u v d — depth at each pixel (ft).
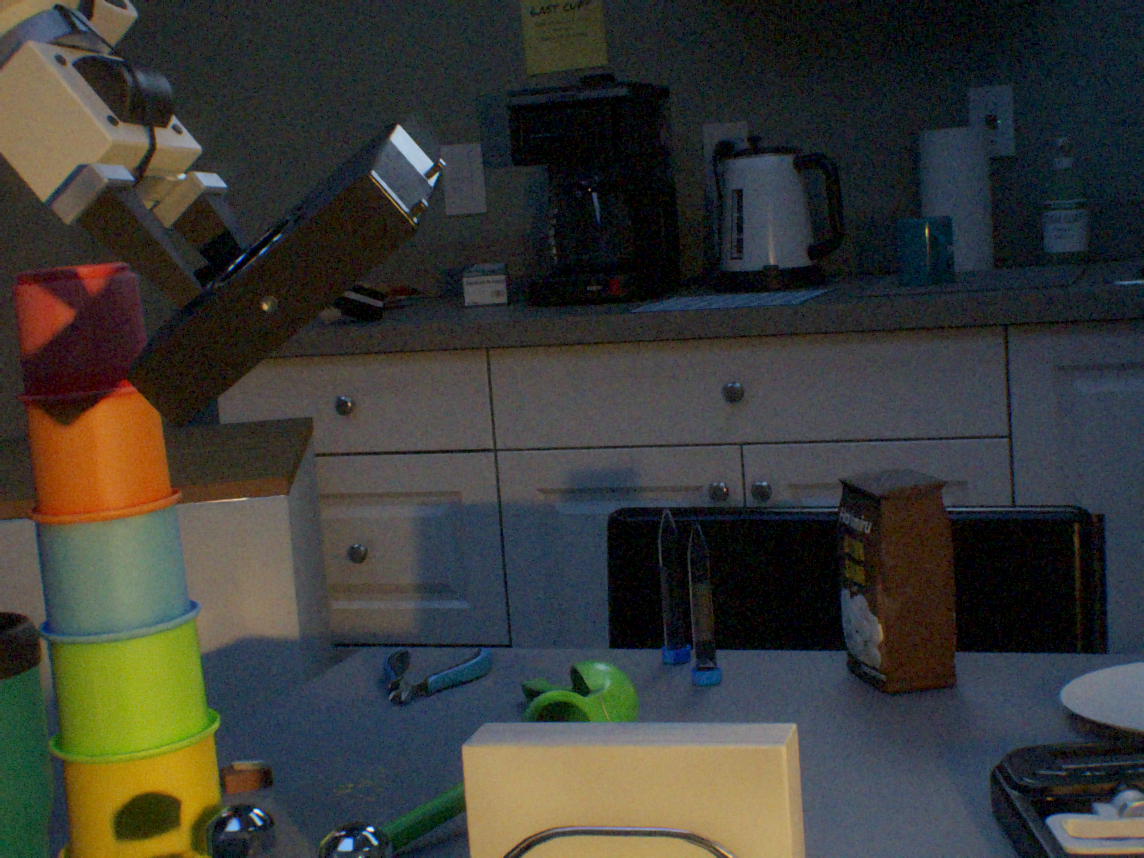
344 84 11.778
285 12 11.827
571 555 9.611
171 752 3.690
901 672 4.515
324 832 3.857
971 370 8.862
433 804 3.740
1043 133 10.554
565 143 9.993
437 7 11.521
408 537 9.873
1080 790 3.533
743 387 9.207
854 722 4.330
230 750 4.478
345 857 2.931
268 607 7.712
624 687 4.171
